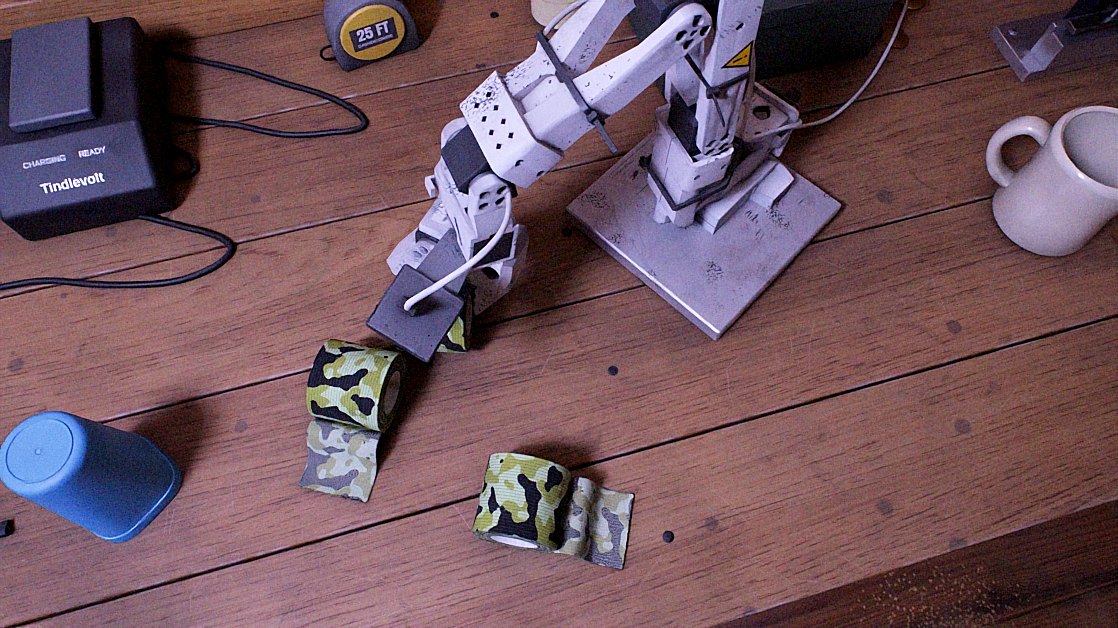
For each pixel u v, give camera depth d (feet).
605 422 1.788
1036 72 2.213
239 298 1.921
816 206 1.990
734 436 1.776
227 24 2.277
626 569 1.646
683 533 1.680
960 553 4.503
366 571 1.641
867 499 1.715
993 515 1.702
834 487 1.726
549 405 1.805
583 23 1.288
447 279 1.246
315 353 1.859
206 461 1.741
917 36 2.321
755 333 1.889
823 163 2.114
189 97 2.199
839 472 1.741
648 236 1.947
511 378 1.833
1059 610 4.370
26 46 1.951
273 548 1.660
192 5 2.189
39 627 1.588
